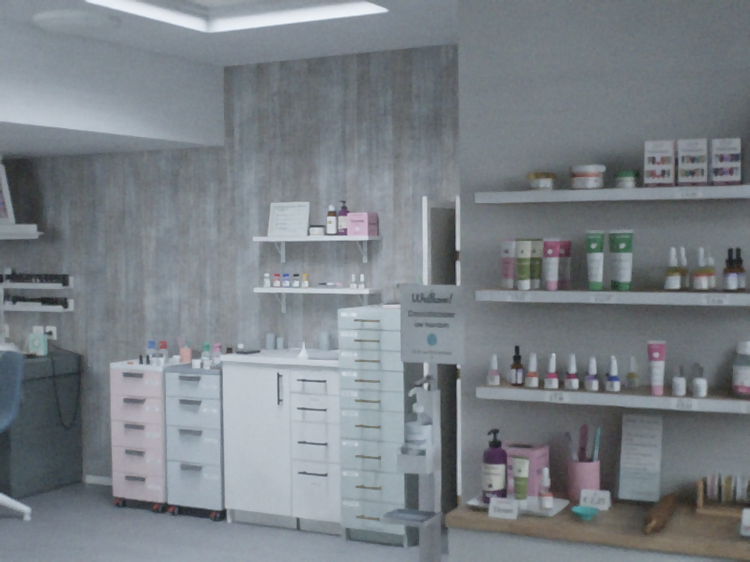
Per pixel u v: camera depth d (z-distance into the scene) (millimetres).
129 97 5706
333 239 5955
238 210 6412
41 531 5815
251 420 5876
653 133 2805
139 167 6736
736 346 2596
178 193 6607
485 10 3002
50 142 6056
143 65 5800
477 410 3057
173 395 6112
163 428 6174
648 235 2821
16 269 7241
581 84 2887
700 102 2748
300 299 6241
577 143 2898
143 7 4930
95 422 6975
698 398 2594
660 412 2823
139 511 6249
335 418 5638
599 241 2730
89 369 6981
